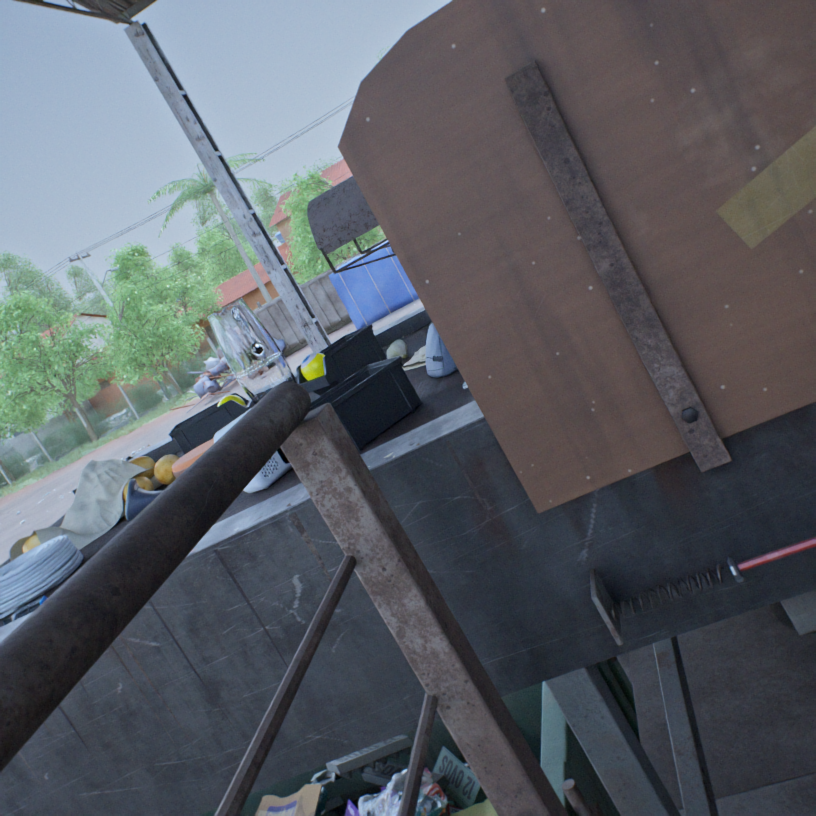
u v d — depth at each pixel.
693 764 1.430
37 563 1.515
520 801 0.950
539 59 0.838
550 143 0.846
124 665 1.152
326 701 1.119
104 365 49.056
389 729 1.115
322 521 1.046
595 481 0.951
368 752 3.207
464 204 0.887
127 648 1.144
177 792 1.198
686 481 0.958
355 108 0.878
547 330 0.911
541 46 0.835
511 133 0.861
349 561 0.887
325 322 38.479
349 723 1.123
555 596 1.024
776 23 0.801
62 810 1.236
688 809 1.358
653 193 0.856
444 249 0.904
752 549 0.968
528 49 0.837
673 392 0.896
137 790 1.207
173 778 1.192
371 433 1.303
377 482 1.019
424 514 1.021
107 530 1.774
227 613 1.105
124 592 0.518
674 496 0.965
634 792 1.084
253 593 1.091
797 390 0.889
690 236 0.862
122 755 1.194
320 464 0.875
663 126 0.838
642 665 2.019
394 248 0.912
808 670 1.763
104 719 1.182
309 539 1.055
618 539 0.990
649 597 0.946
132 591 0.525
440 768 3.307
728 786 1.605
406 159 0.884
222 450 0.699
